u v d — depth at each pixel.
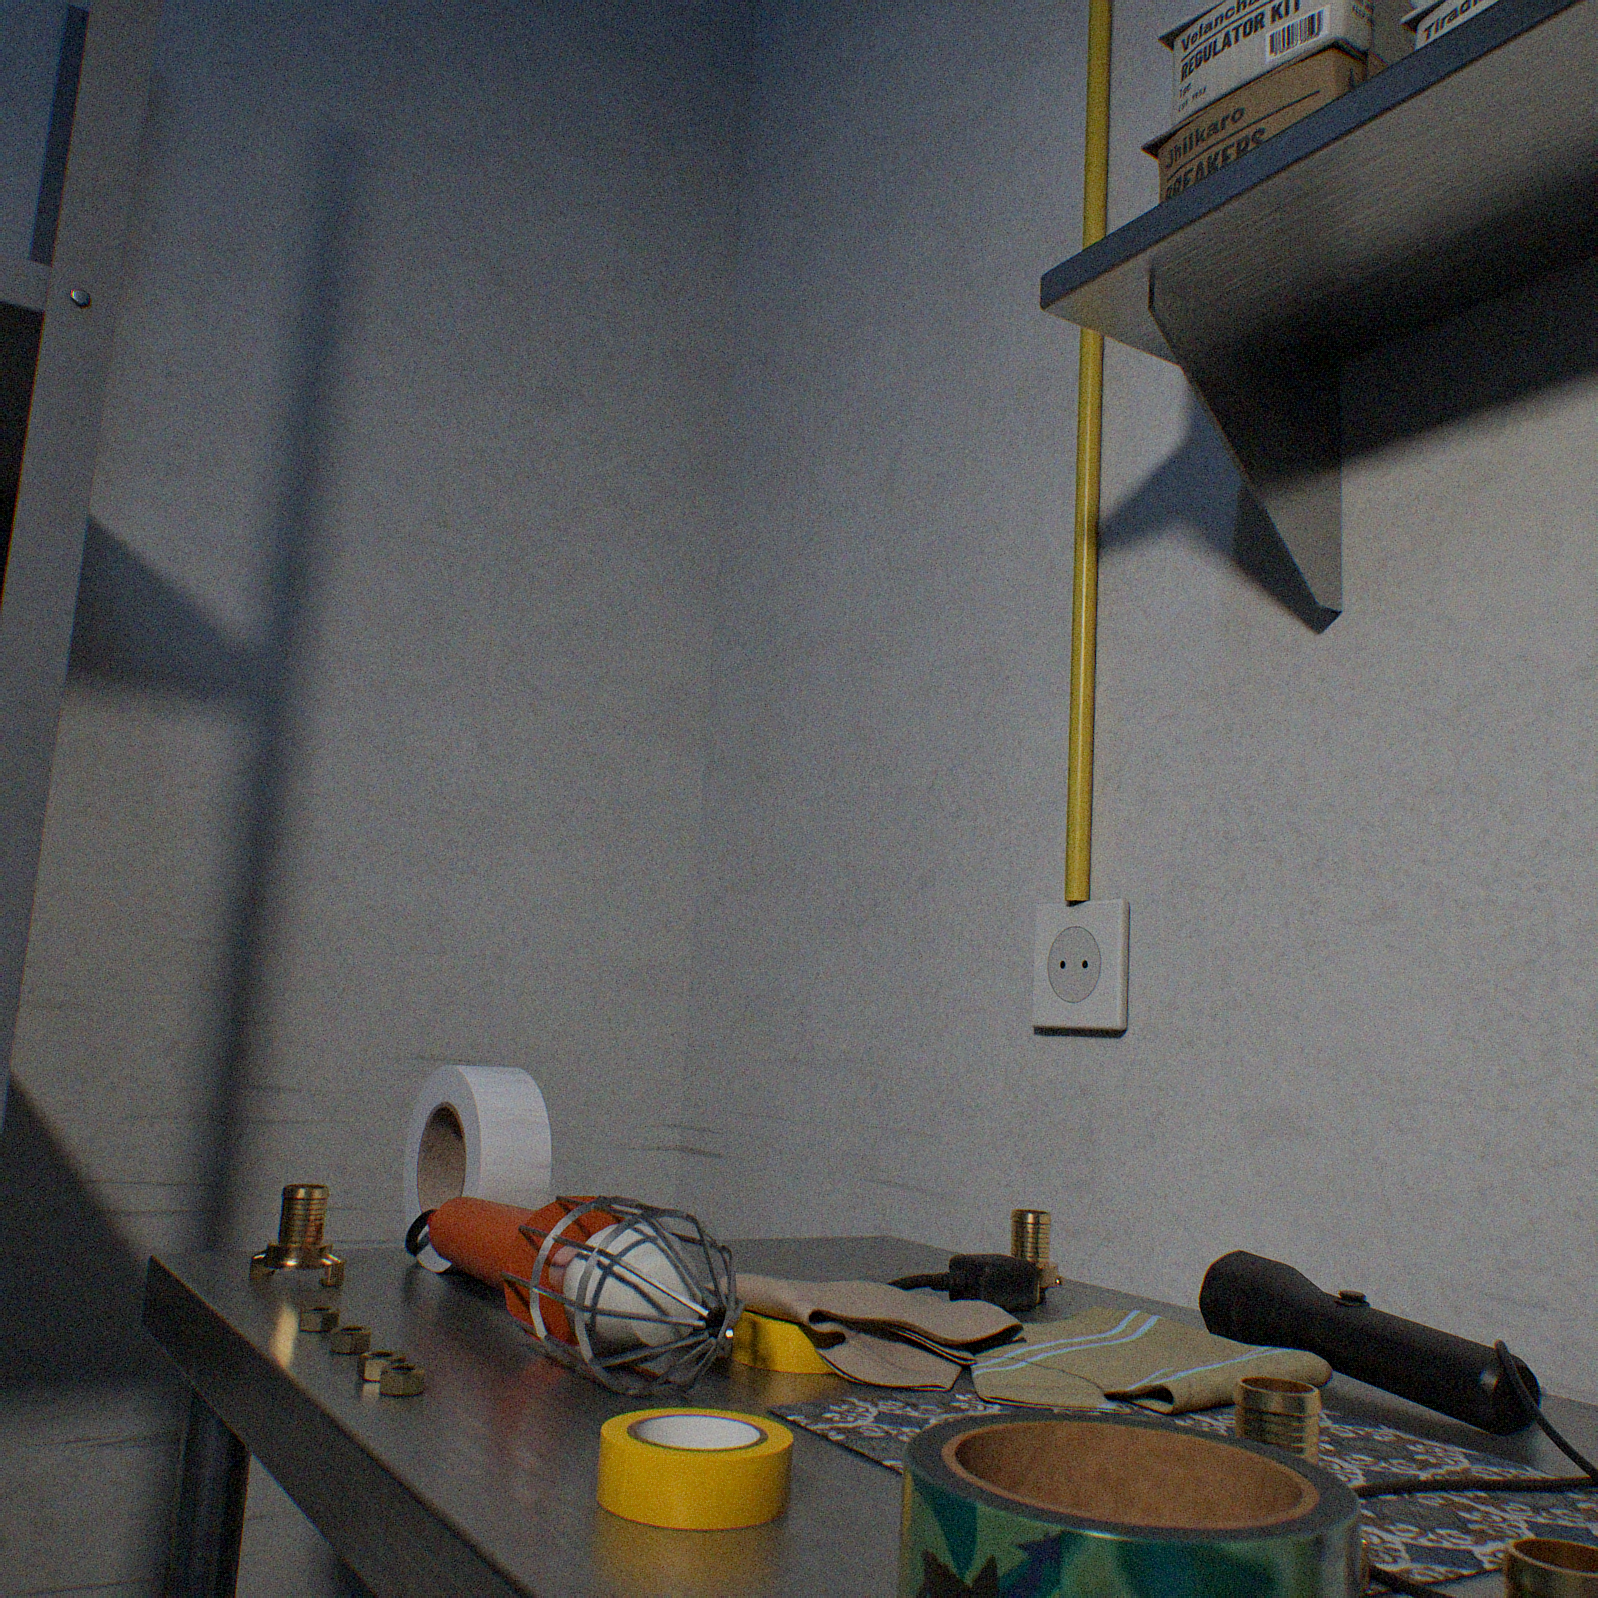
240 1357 0.633
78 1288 1.124
